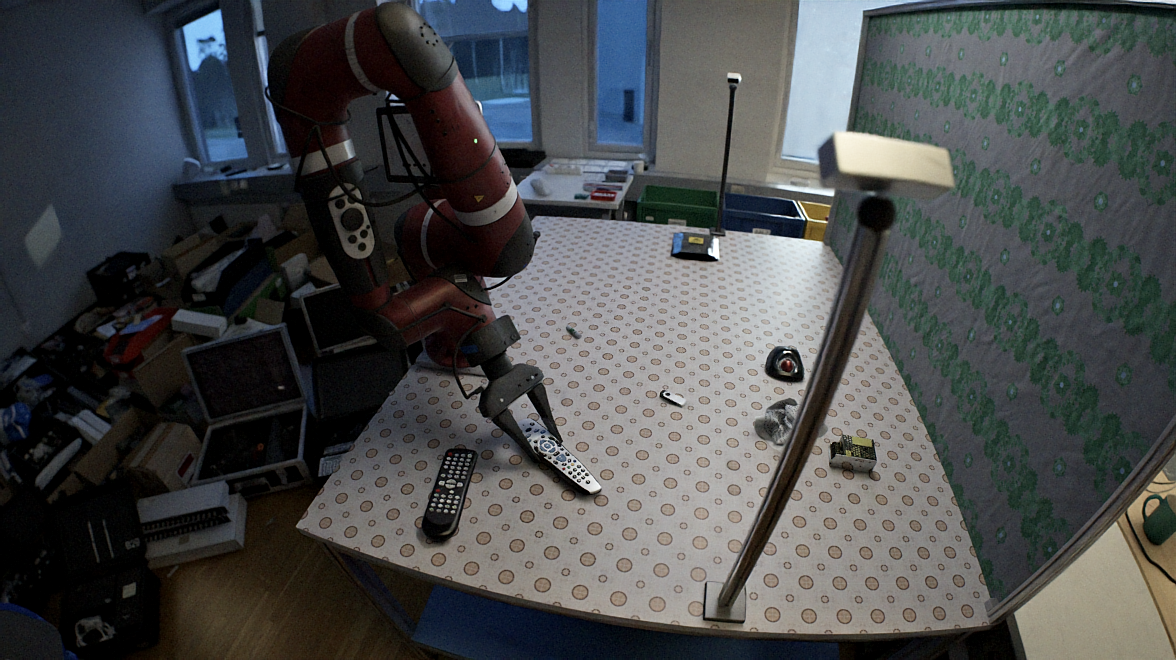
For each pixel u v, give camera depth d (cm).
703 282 139.0
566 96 259.2
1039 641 45.6
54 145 196.7
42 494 112.7
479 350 75.2
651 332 116.5
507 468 80.3
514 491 76.1
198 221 341.2
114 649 79.7
